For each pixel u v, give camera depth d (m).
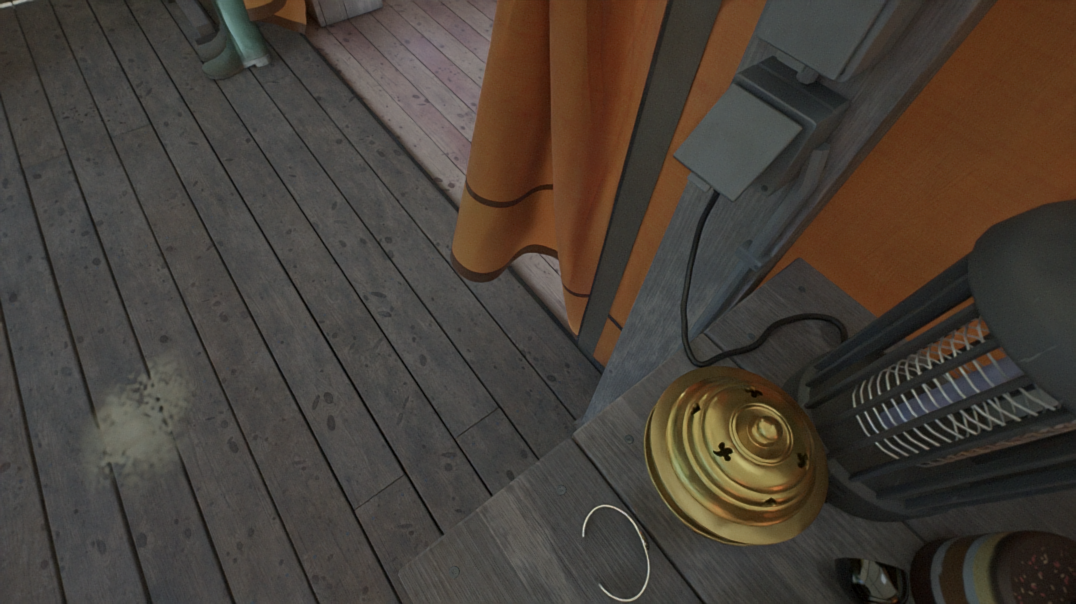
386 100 1.979
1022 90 0.365
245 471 1.189
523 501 0.358
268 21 1.931
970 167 0.416
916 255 0.489
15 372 1.317
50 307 1.416
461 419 1.276
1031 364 0.200
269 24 2.251
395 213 1.654
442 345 1.391
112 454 1.200
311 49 2.155
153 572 1.069
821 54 0.282
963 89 0.394
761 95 0.332
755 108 0.328
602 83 0.726
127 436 1.224
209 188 1.688
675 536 0.347
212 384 1.306
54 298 1.432
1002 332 0.208
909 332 0.345
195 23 2.103
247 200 1.664
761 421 0.278
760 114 0.326
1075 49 0.334
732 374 0.345
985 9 0.272
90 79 1.991
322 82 2.030
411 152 1.818
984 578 0.282
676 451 0.306
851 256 0.550
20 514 1.122
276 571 1.077
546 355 1.383
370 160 1.788
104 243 1.546
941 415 0.247
